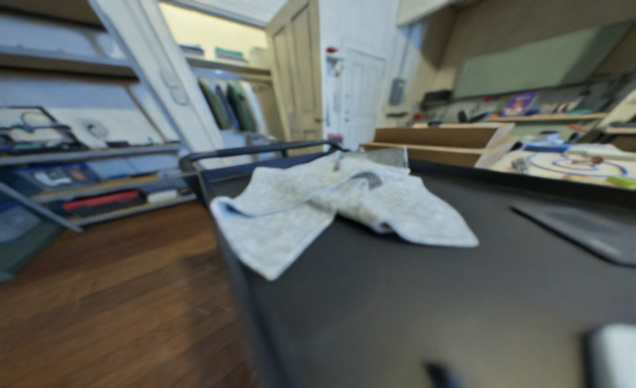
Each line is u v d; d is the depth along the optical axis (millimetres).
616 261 114
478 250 132
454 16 2963
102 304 732
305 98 1623
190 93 1505
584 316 86
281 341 80
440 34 2999
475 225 163
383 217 132
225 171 326
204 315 675
